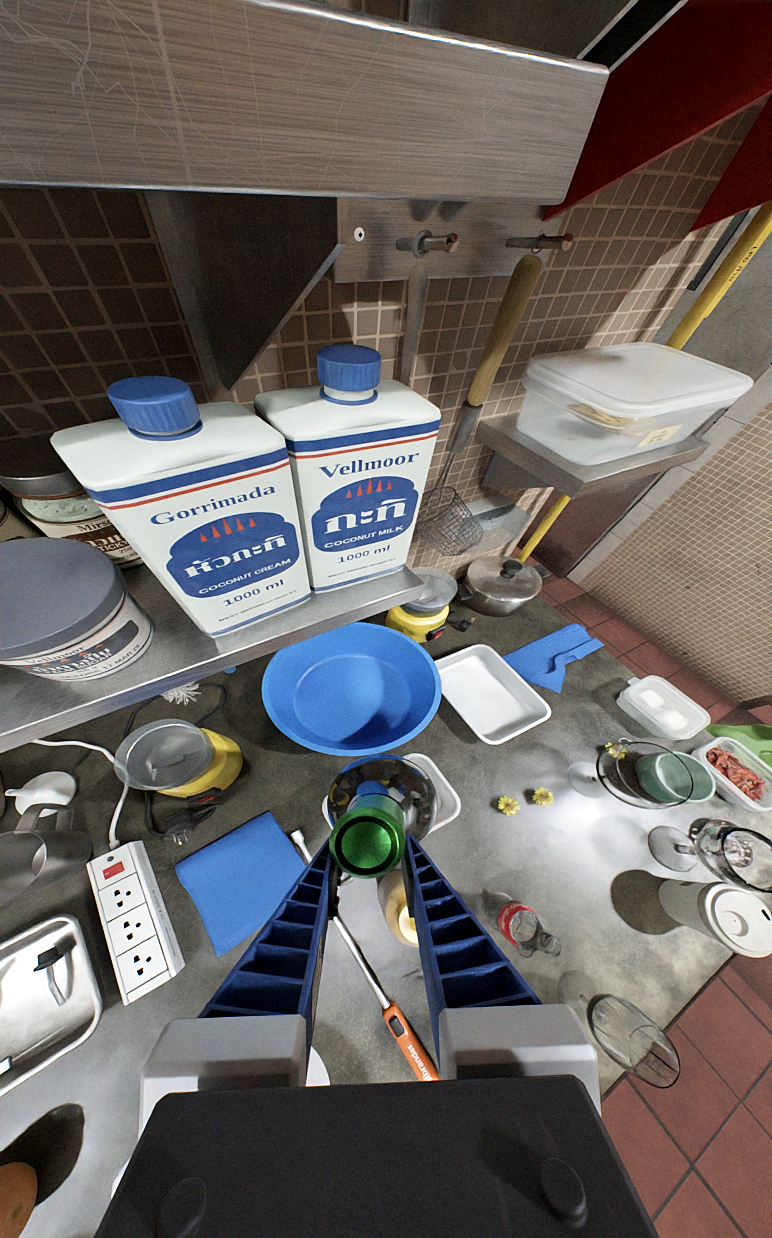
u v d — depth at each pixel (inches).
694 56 8.84
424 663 27.93
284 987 3.85
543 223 12.93
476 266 13.11
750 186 14.62
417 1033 18.94
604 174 11.05
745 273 39.01
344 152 3.91
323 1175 2.28
